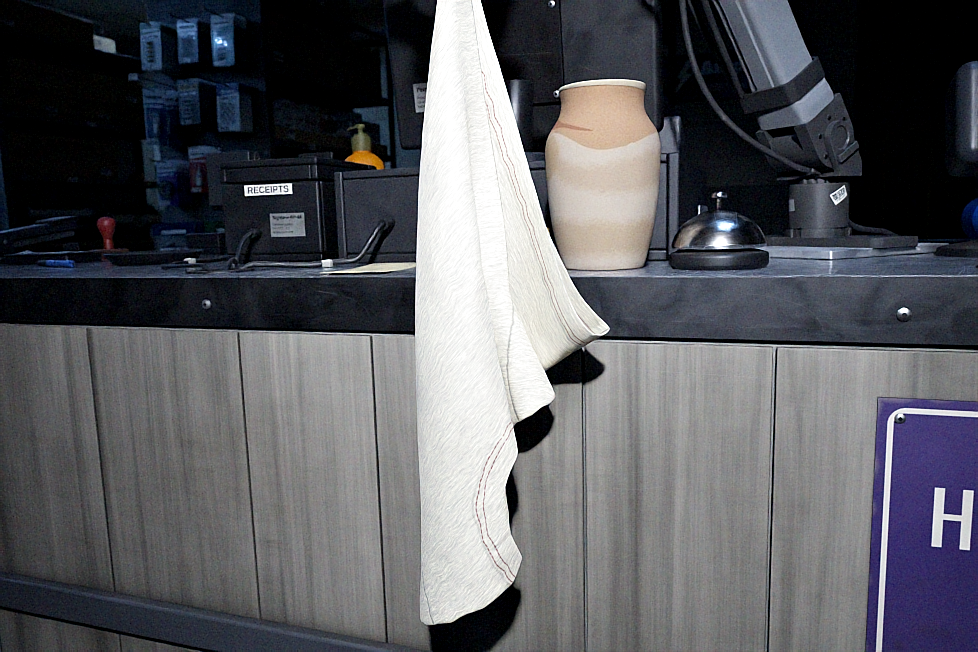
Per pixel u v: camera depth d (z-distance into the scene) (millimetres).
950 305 532
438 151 545
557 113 918
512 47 905
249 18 3235
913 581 565
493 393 547
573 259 688
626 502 636
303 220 970
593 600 659
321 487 741
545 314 582
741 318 582
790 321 570
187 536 812
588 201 661
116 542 850
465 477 550
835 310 558
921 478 553
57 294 826
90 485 851
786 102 773
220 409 770
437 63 548
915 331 542
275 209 979
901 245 762
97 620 856
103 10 5449
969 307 528
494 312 594
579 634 669
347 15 3910
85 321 817
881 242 748
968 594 554
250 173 982
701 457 608
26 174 3983
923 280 536
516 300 612
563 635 674
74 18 4236
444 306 545
